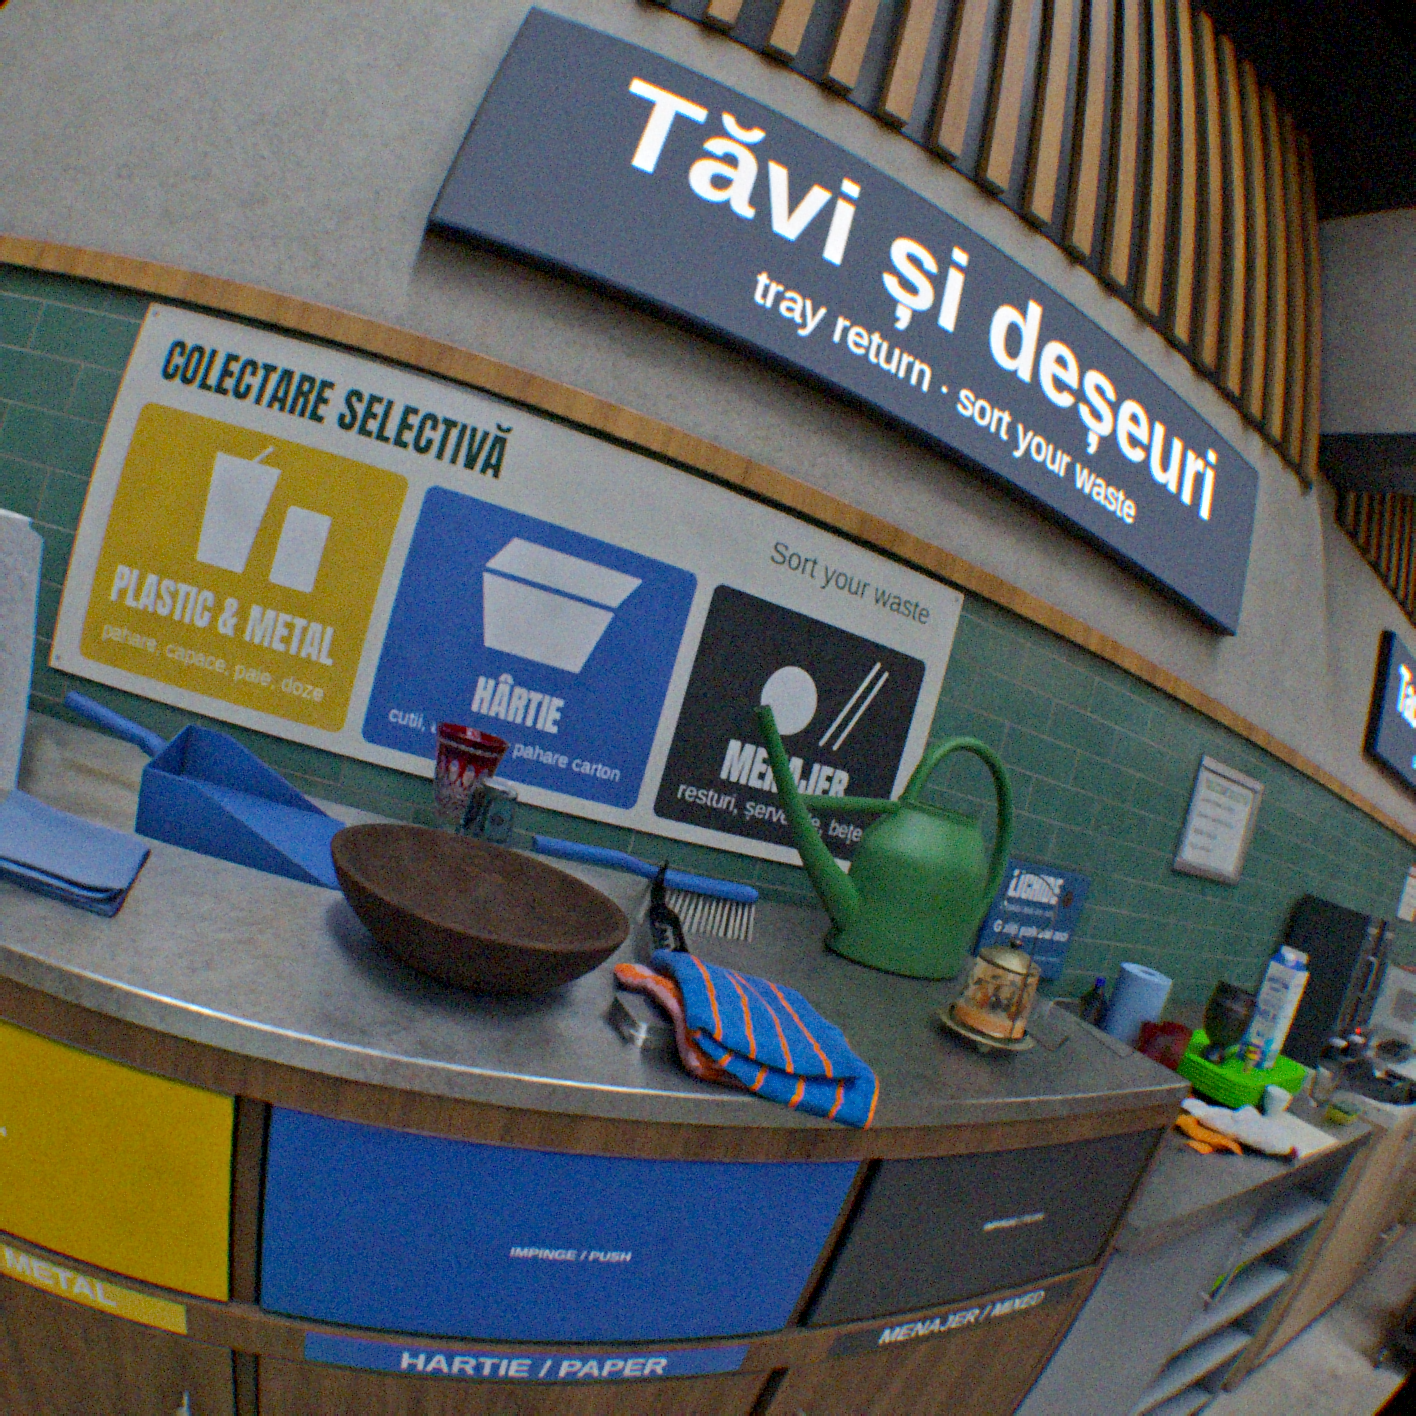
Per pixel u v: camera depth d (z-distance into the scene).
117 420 0.856
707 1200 0.613
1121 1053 0.932
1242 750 1.740
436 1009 0.589
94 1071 0.429
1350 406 1.672
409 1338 0.536
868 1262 0.697
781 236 1.104
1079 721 1.490
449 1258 0.541
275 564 0.967
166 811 0.675
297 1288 0.499
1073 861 1.537
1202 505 1.510
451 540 1.046
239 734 0.980
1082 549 1.450
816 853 1.050
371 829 0.724
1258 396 1.597
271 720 0.990
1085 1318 0.888
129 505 0.881
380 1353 0.523
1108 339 1.359
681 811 1.211
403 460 1.009
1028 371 1.293
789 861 1.288
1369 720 2.072
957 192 1.261
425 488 1.024
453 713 1.077
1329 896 2.097
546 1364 0.579
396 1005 0.571
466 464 1.039
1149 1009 1.457
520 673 1.102
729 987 0.677
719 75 1.082
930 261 1.198
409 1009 0.573
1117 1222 0.867
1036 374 1.301
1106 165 1.381
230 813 0.699
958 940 1.093
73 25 0.687
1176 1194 0.964
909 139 1.214
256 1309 0.492
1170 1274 0.974
